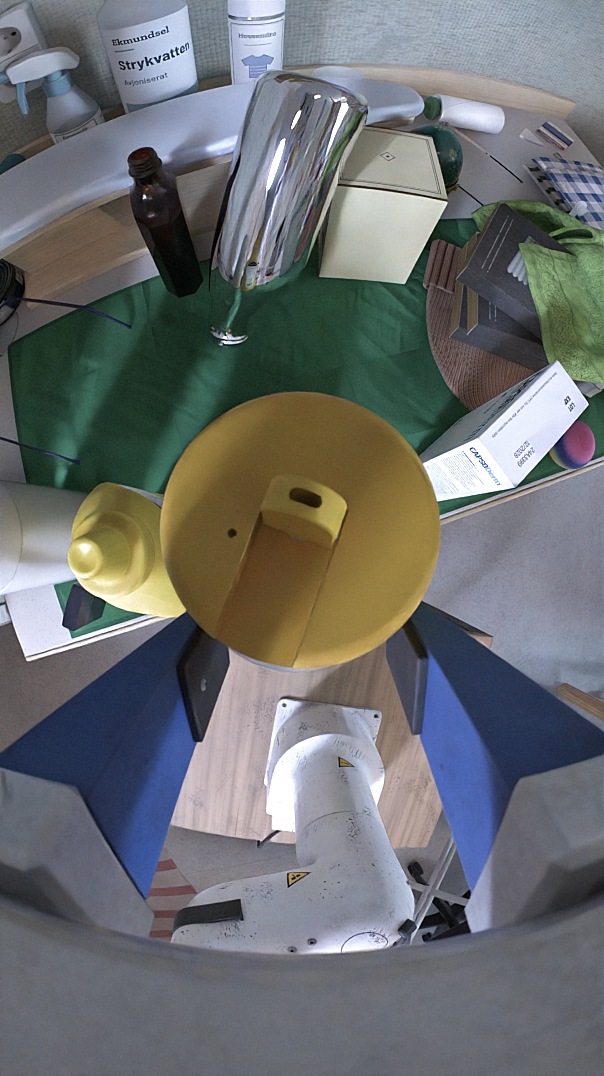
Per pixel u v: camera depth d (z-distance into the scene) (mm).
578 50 206
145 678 59
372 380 345
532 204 313
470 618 1302
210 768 437
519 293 279
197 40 206
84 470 321
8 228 198
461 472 244
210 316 291
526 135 359
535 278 275
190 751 68
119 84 185
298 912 184
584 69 245
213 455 67
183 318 327
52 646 321
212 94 209
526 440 201
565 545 1338
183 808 434
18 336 310
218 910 187
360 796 304
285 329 337
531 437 202
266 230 204
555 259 277
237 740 440
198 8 157
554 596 1336
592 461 371
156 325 325
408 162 220
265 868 1248
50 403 316
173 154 211
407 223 254
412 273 347
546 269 275
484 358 347
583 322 281
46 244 271
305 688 447
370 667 454
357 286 342
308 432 69
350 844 236
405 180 220
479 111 312
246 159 168
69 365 317
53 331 314
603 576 1361
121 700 52
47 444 317
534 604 1328
